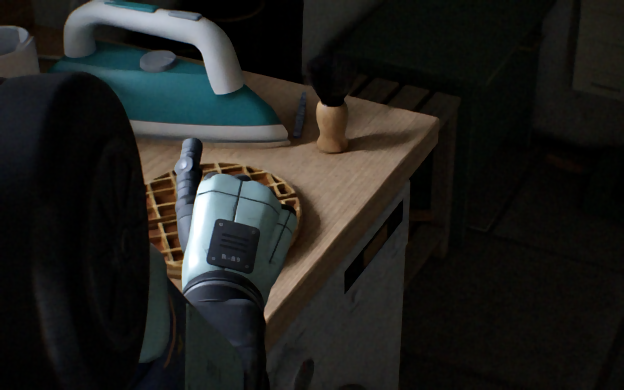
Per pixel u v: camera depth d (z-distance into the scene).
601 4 2.383
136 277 0.307
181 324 0.456
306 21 2.212
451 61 2.227
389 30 2.356
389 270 1.233
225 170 1.065
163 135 1.134
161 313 0.396
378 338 1.267
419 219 2.260
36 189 0.248
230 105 1.107
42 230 0.246
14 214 0.246
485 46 2.285
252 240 0.752
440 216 2.323
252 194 0.774
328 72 1.050
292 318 0.943
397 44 2.297
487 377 2.077
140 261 0.318
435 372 2.090
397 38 2.321
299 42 1.864
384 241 1.173
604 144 2.705
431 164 2.337
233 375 0.583
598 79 2.495
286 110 1.191
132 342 0.298
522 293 2.285
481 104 2.254
